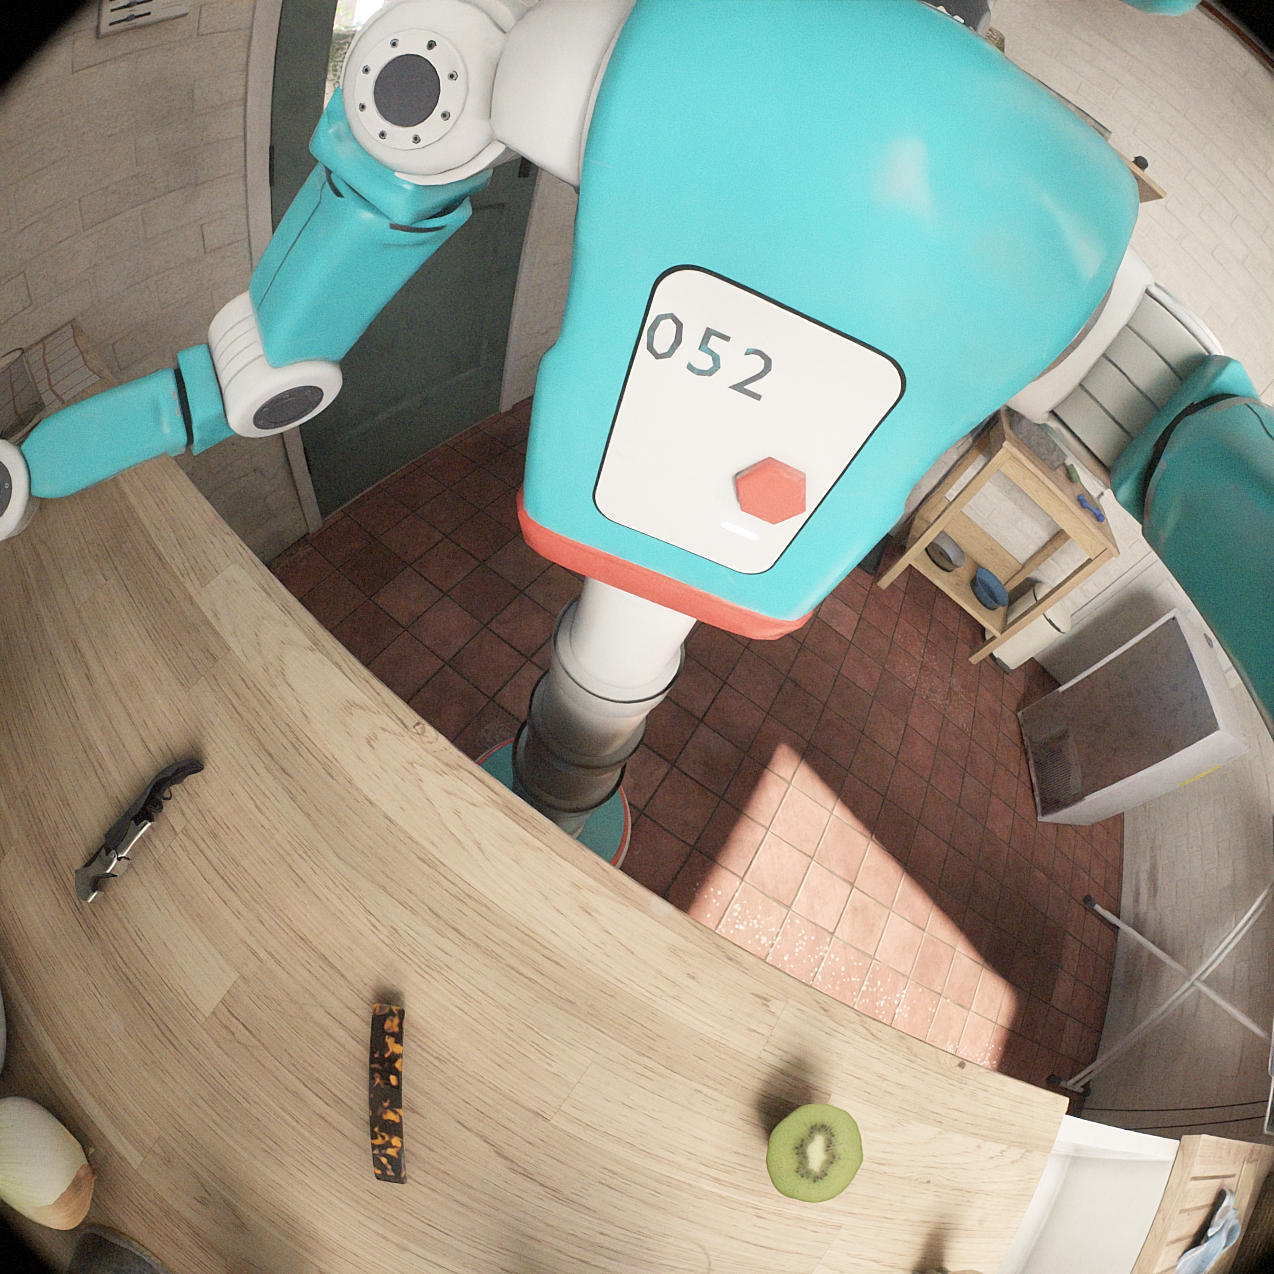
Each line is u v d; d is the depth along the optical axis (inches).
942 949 47.70
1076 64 17.26
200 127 11.72
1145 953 47.49
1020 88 2.05
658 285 5.36
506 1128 6.79
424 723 10.65
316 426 42.92
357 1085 6.36
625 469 8.18
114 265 13.99
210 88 9.73
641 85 2.98
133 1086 4.06
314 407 10.33
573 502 9.21
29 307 9.72
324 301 6.87
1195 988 34.31
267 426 9.64
